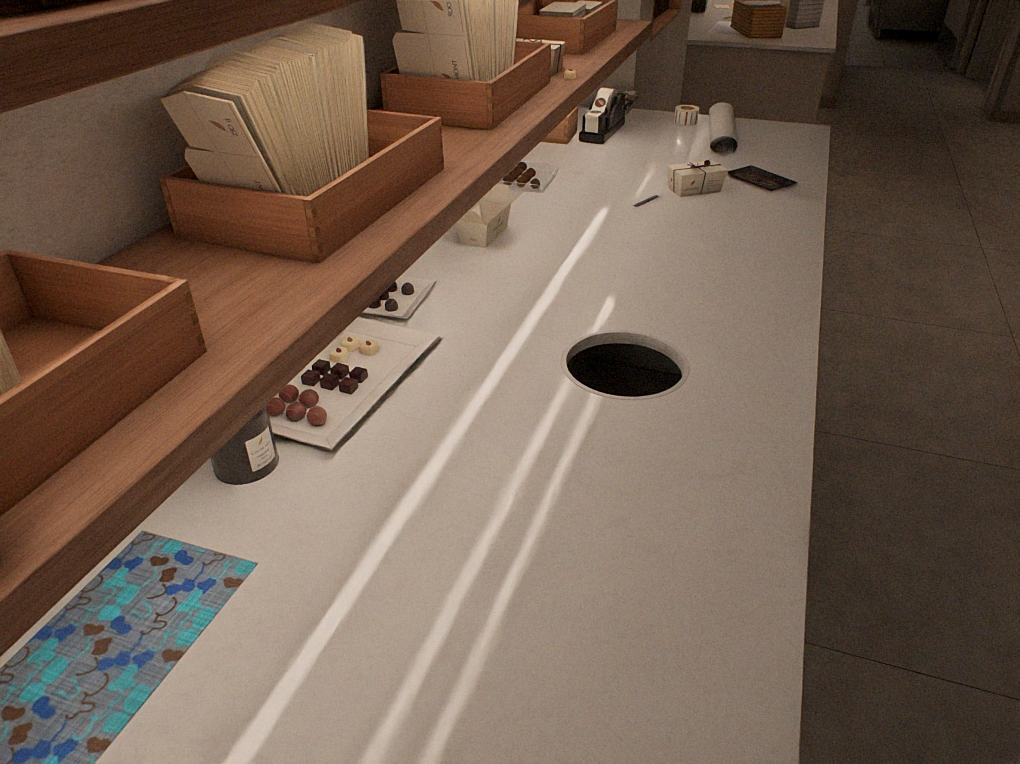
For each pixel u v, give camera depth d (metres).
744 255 1.622
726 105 2.414
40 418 0.580
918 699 1.791
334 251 0.933
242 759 0.723
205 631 0.841
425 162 1.116
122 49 0.511
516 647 0.823
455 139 1.302
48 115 0.821
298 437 1.094
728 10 4.100
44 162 0.827
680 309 1.431
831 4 4.241
